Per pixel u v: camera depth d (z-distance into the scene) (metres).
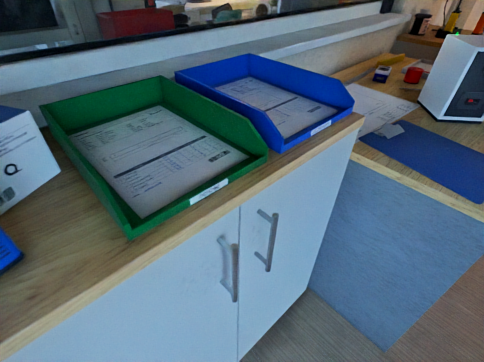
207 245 0.420
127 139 0.516
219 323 0.619
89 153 0.478
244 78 0.785
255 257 0.578
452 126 0.847
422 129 0.823
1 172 0.358
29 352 0.280
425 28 1.519
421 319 1.092
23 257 0.313
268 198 0.486
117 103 0.584
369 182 0.737
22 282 0.294
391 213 0.728
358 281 0.937
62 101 0.511
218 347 0.697
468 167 0.675
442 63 0.856
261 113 0.480
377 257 0.829
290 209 0.584
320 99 0.661
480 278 1.235
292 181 0.522
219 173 0.437
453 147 0.746
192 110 0.573
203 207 0.384
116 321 0.355
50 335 0.288
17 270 0.305
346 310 1.059
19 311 0.270
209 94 0.574
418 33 1.534
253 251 0.555
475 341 1.031
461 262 0.644
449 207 0.611
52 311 0.270
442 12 2.385
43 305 0.274
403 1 1.426
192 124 0.564
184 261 0.397
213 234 0.417
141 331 0.408
